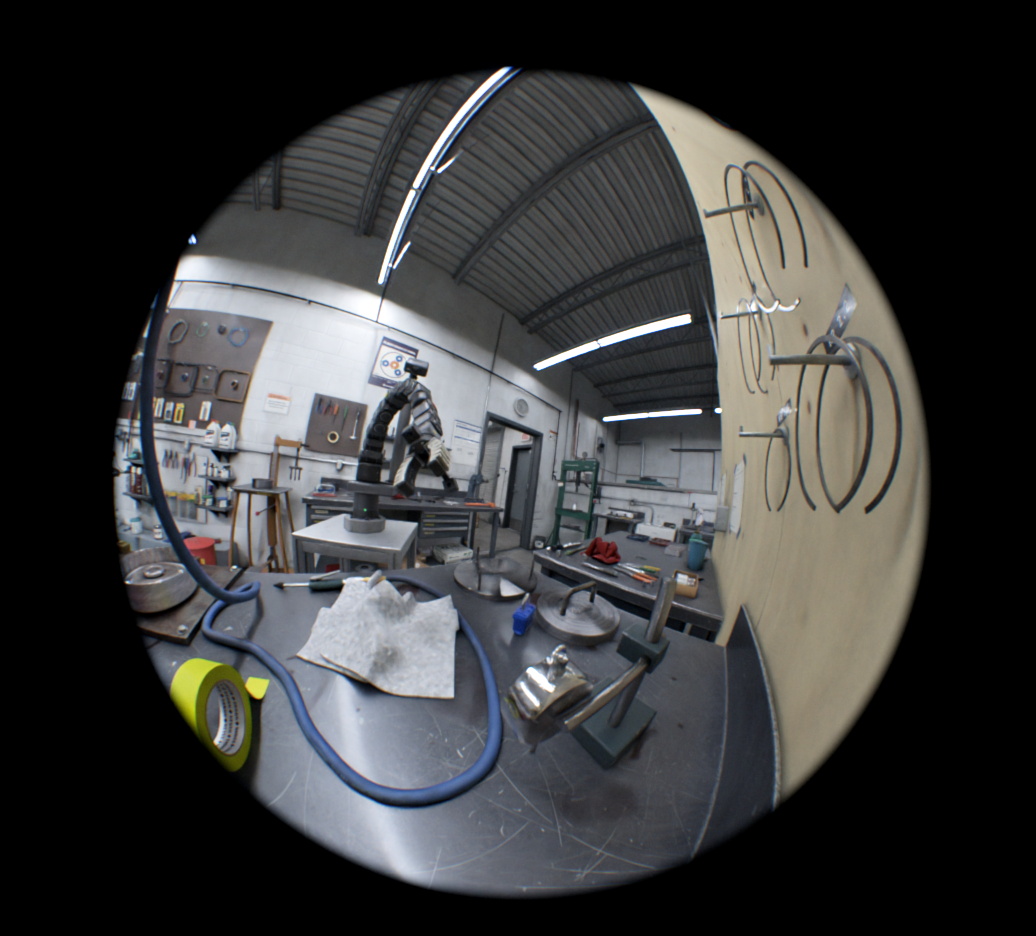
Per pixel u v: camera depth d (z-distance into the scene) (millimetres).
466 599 416
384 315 1724
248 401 957
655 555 915
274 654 123
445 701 169
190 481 576
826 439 80
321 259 1042
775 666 86
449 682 196
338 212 831
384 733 107
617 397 5405
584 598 436
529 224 1388
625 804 55
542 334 3430
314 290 1129
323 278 1145
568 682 83
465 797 67
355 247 1236
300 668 130
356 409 1708
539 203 1142
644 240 1305
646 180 650
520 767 103
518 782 87
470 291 2396
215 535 772
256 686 71
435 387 2300
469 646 275
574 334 3245
